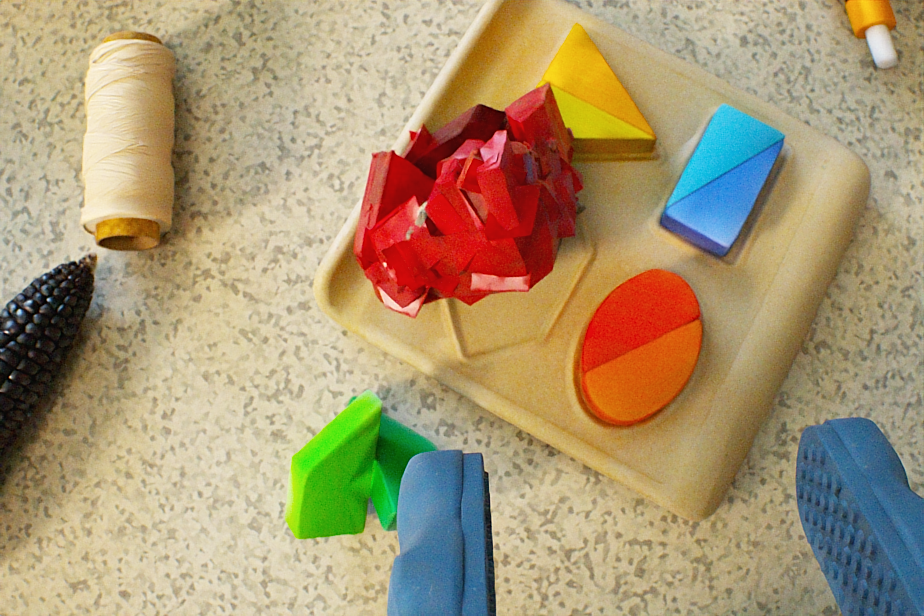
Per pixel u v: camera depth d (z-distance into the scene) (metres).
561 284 0.408
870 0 0.415
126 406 0.409
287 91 0.436
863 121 0.437
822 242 0.406
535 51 0.432
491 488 0.404
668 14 0.446
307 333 0.416
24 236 0.423
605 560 0.399
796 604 0.396
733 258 0.405
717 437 0.389
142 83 0.399
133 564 0.396
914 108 0.439
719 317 0.401
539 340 0.401
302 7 0.444
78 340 0.414
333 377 0.412
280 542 0.399
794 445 0.409
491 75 0.428
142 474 0.403
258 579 0.396
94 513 0.400
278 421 0.409
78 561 0.396
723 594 0.397
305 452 0.377
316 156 0.431
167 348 0.414
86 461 0.404
